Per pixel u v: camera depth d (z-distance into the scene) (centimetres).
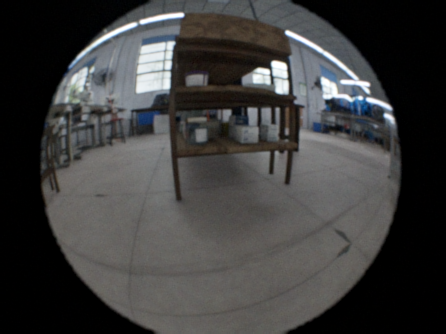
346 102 304.0
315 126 454.5
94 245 27.9
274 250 33.3
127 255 29.1
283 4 146.2
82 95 138.9
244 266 29.3
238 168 96.0
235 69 82.3
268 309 16.5
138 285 20.8
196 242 37.6
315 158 117.7
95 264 21.0
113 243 31.8
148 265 27.7
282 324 10.6
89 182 71.8
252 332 10.3
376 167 87.9
